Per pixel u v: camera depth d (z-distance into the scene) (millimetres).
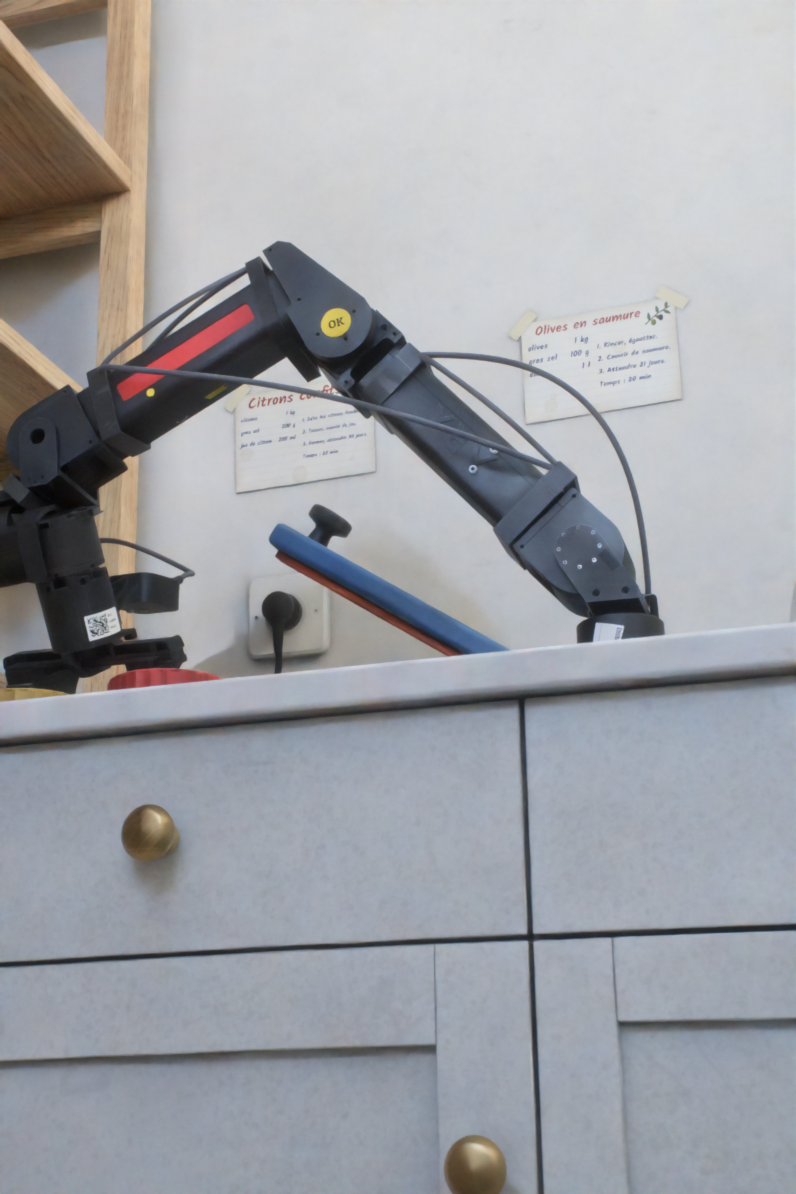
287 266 1349
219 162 1884
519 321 1711
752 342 1629
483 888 1009
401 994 1007
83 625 1367
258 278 1369
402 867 1028
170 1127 1037
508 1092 972
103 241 1822
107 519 1724
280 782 1068
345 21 1882
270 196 1851
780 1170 925
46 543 1355
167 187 1897
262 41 1910
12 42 1616
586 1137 952
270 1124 1018
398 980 1010
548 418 1672
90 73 1975
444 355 1297
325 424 1749
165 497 1787
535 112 1775
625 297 1684
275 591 1673
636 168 1720
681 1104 949
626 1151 948
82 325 1882
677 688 1005
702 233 1677
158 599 1436
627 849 988
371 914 1026
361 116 1842
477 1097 976
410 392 1307
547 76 1782
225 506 1761
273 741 1078
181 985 1052
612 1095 954
